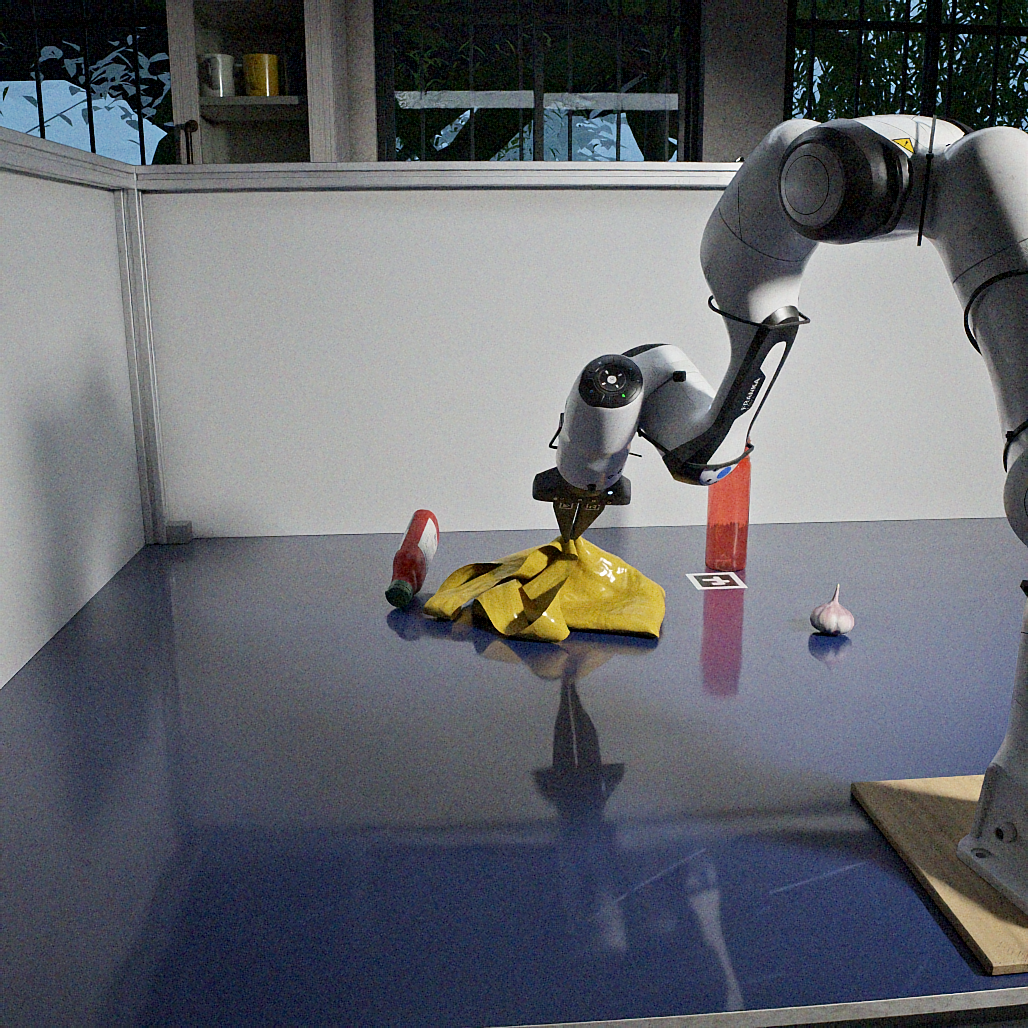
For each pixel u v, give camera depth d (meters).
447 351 1.858
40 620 1.366
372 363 1.853
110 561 1.666
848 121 0.830
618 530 1.944
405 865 0.875
